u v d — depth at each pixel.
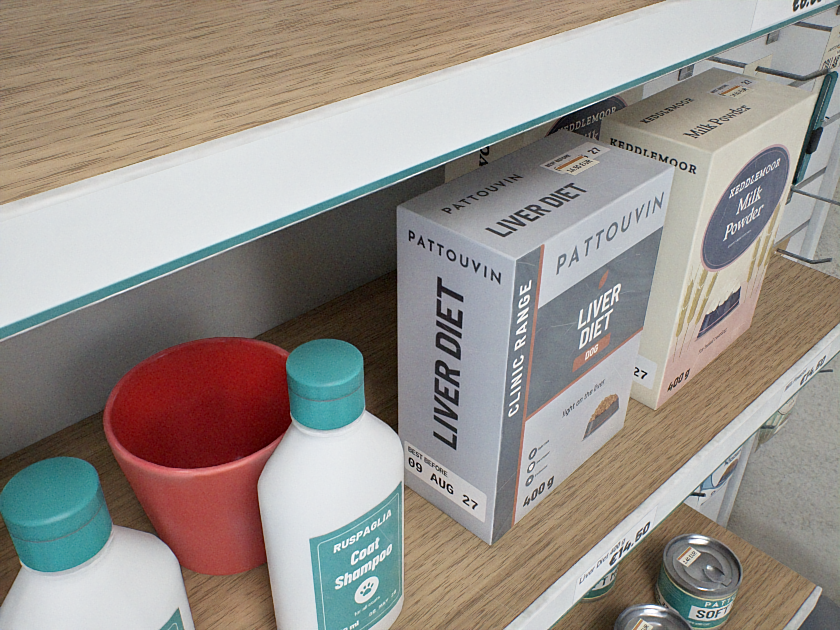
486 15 0.319
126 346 0.558
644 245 0.459
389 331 0.644
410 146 0.263
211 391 0.483
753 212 0.547
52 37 0.290
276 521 0.347
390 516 0.379
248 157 0.221
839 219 1.489
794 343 0.635
